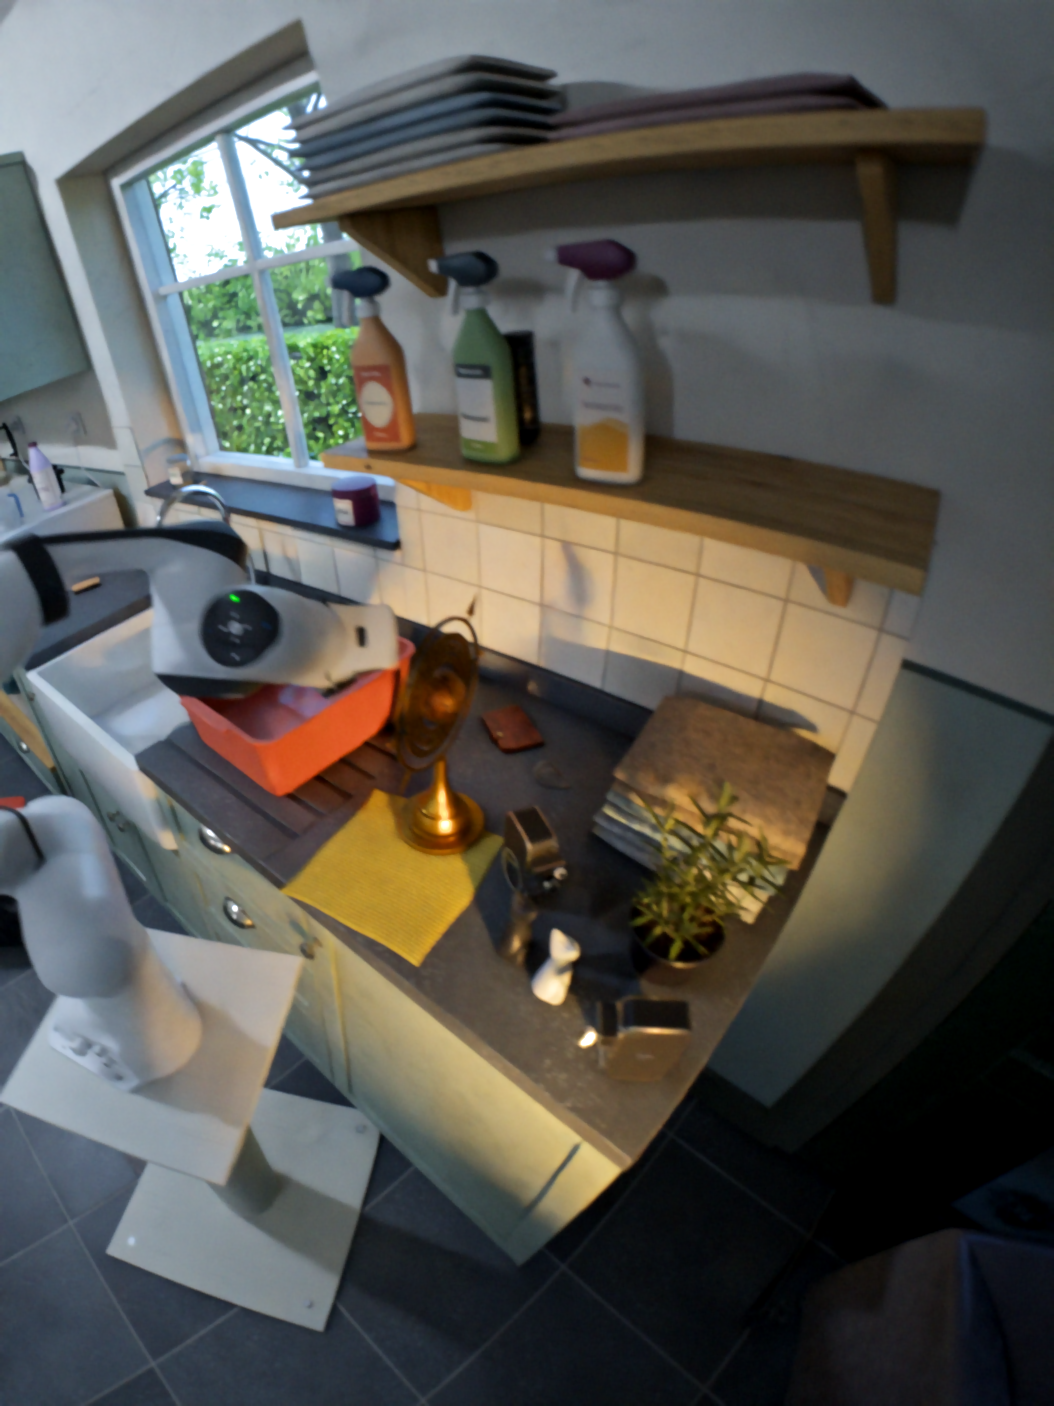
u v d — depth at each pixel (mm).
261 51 890
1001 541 383
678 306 607
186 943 970
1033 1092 418
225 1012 853
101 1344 1082
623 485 621
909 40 232
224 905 1329
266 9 784
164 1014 767
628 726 968
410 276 835
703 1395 622
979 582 420
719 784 657
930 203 304
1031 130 190
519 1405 757
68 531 2155
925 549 369
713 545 718
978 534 405
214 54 922
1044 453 310
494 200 727
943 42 209
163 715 1923
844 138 249
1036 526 342
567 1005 669
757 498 520
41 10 1161
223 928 1508
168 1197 1341
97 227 1665
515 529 1009
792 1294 683
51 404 2357
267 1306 1074
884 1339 339
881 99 287
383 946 829
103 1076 808
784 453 581
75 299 1817
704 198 504
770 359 542
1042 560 346
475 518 1072
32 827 660
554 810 912
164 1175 1391
